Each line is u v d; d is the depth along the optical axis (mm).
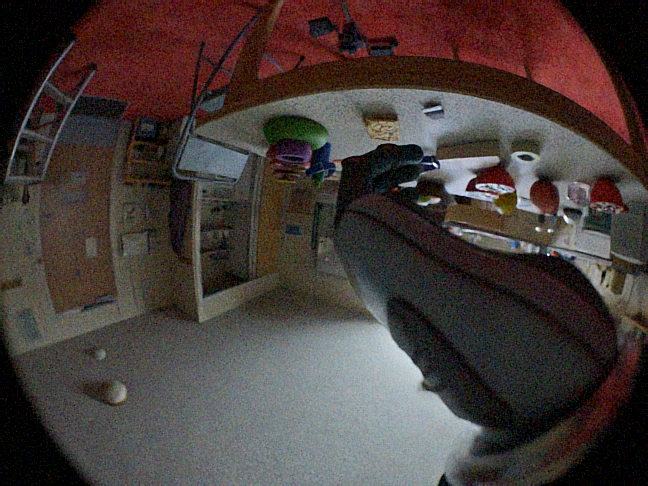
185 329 1828
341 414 1193
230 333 1992
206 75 885
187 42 515
